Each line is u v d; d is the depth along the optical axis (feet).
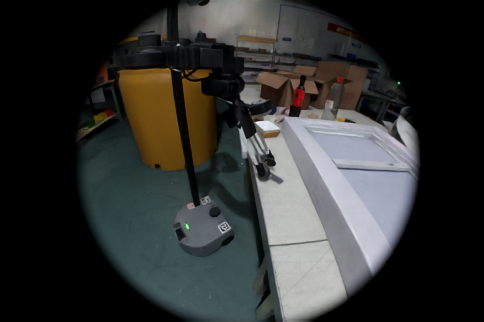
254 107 1.211
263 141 1.611
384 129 3.446
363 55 21.441
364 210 0.940
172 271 2.673
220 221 3.152
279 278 0.842
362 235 0.786
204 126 5.040
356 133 2.410
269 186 1.507
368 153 1.970
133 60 1.317
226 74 1.079
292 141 2.022
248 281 2.663
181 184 4.684
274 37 19.832
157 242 3.117
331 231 1.026
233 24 18.552
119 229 3.216
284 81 3.501
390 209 1.141
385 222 1.031
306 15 18.220
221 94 1.109
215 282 2.604
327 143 2.117
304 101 3.932
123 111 10.299
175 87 2.007
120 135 7.135
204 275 2.688
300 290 0.784
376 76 23.458
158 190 4.392
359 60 21.060
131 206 3.810
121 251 2.801
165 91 3.786
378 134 2.314
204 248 2.750
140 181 4.625
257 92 5.756
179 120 2.277
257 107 1.199
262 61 20.937
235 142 7.245
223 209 4.031
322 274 0.859
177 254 2.963
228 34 19.221
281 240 1.051
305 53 21.247
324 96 4.111
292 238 1.067
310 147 1.637
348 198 1.030
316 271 0.876
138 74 3.499
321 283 0.813
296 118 2.451
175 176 4.966
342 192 1.079
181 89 2.068
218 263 2.904
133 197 4.069
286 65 22.106
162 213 3.756
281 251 0.984
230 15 17.868
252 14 17.985
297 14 18.151
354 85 4.274
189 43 4.011
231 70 1.111
